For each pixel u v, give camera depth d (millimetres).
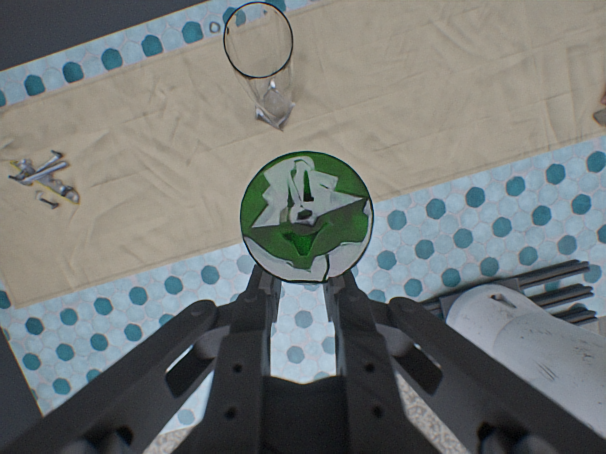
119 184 370
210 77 351
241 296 80
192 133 360
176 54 347
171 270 388
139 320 398
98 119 359
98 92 354
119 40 346
